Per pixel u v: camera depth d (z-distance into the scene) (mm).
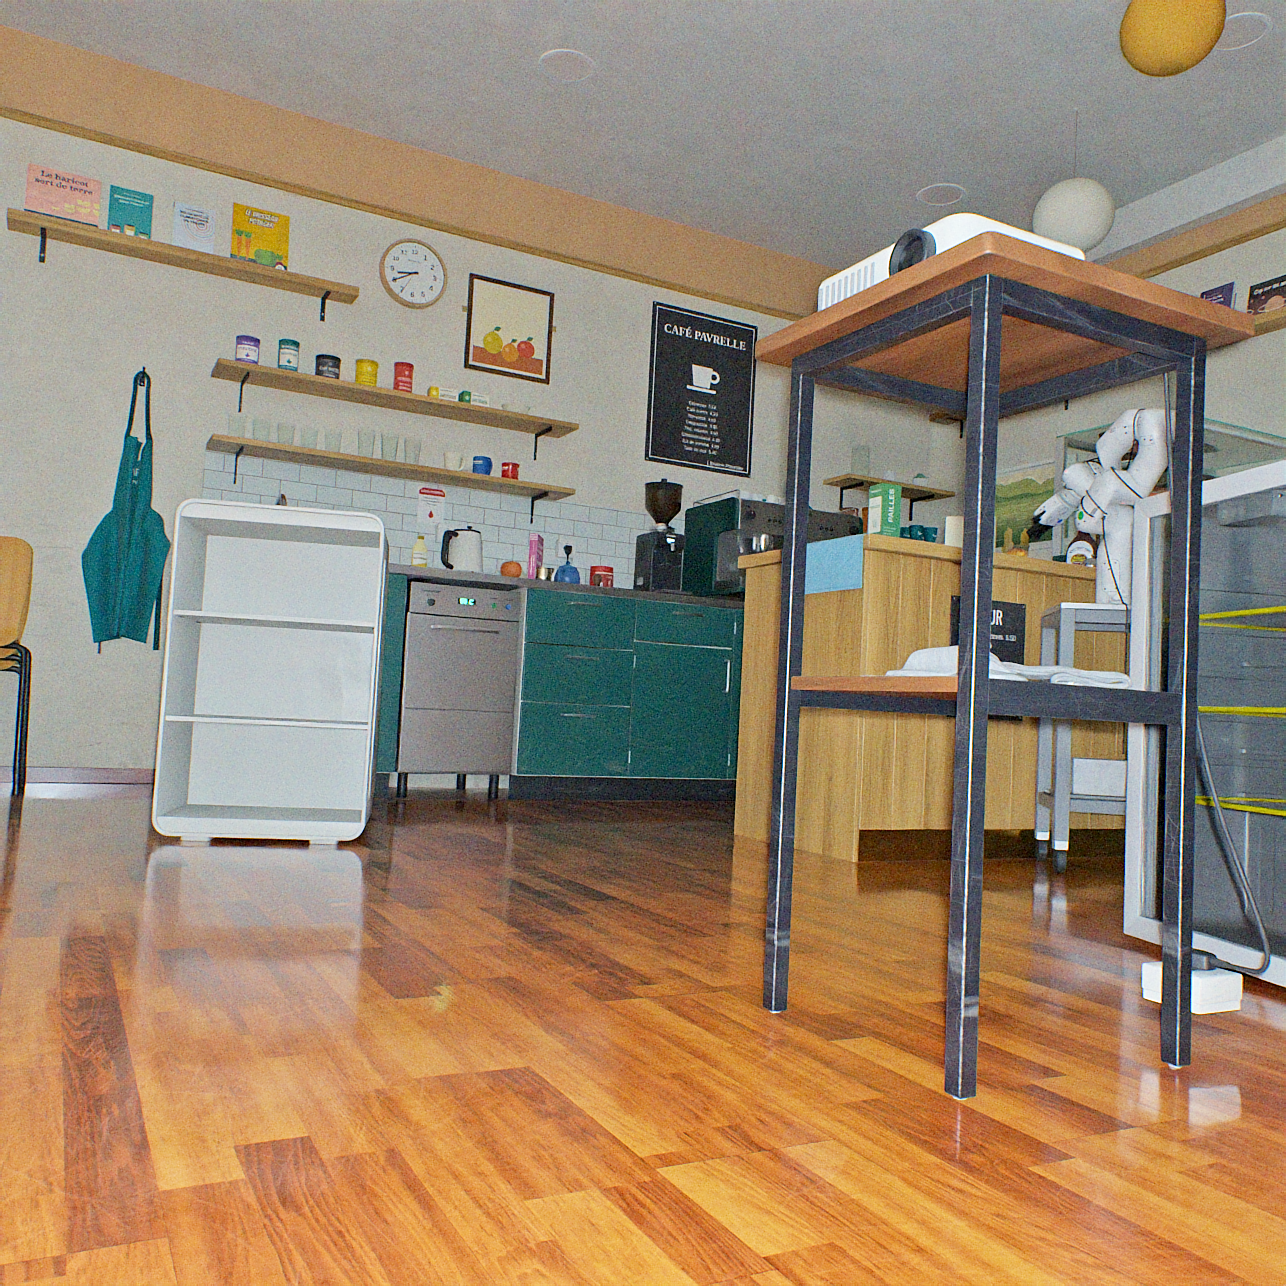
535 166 5118
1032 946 2043
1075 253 1431
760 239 5771
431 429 4995
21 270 4262
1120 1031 1494
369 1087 1129
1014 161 4855
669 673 4842
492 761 4474
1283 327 4553
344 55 4320
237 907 2018
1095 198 4255
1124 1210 936
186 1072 1147
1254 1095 1258
